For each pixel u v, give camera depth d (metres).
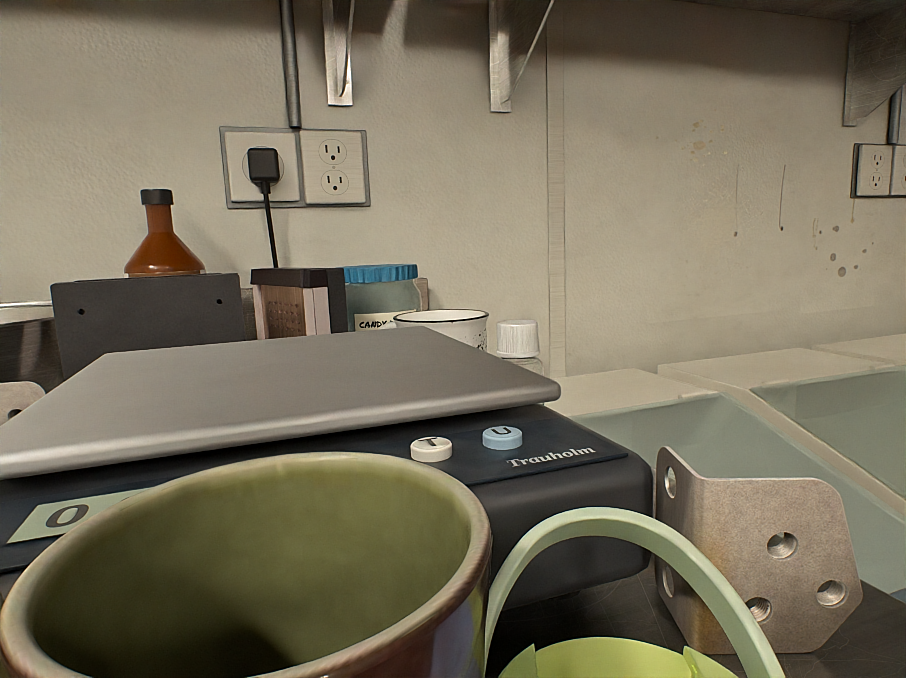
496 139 0.818
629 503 0.207
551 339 0.890
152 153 0.679
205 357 0.363
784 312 1.047
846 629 0.204
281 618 0.148
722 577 0.156
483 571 0.095
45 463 0.198
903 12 0.932
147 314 0.457
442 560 0.129
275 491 0.146
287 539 0.147
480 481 0.192
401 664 0.078
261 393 0.264
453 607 0.085
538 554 0.197
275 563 0.147
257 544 0.145
